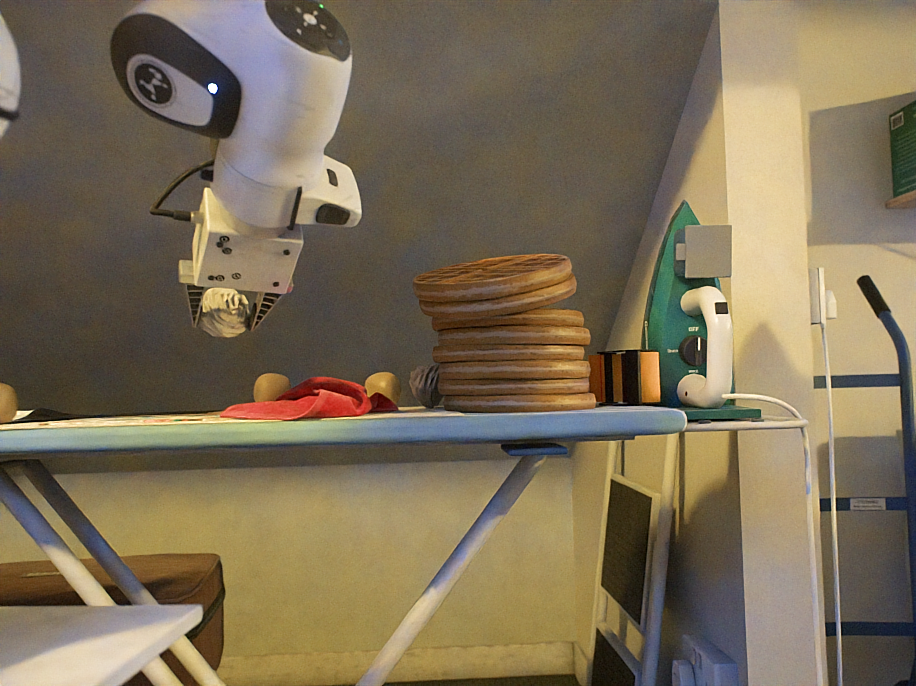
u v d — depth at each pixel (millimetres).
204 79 609
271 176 671
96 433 790
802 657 1219
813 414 1238
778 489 1230
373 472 2466
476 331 881
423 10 1249
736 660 1256
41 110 1362
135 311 1810
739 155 1251
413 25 1269
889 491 2006
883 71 2056
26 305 1774
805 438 925
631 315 1790
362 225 1625
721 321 930
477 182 1546
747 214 1247
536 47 1312
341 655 2422
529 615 2471
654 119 1445
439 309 868
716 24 1273
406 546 2461
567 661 2456
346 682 2419
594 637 1811
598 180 1558
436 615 2456
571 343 892
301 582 2439
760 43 1261
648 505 1502
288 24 596
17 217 1559
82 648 496
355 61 1316
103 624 545
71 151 1436
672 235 1037
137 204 1547
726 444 1274
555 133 1459
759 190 1250
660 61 1346
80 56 1283
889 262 2034
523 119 1430
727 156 1250
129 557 1578
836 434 2006
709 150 1314
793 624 1221
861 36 2058
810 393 1239
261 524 2441
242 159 667
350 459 2436
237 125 645
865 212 2036
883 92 2054
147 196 1532
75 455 871
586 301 1865
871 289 1853
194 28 607
